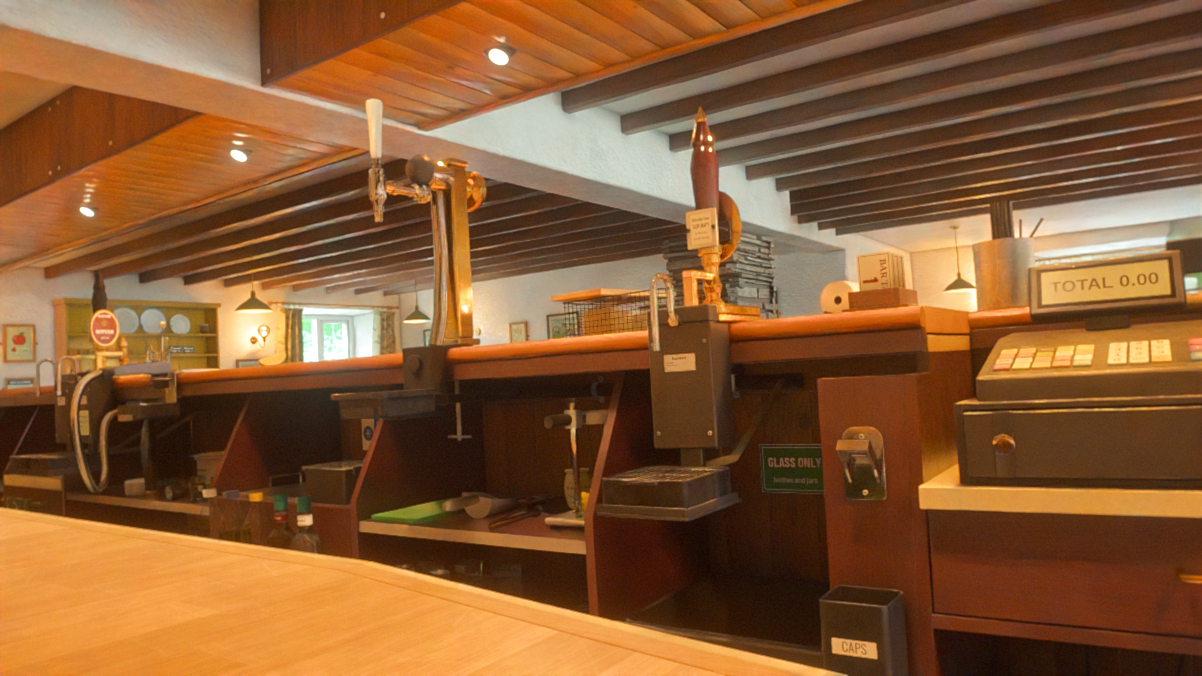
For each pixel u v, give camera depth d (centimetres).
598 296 173.5
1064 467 100.1
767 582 168.0
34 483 284.3
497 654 25.0
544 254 799.6
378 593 33.1
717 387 129.4
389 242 667.9
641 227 681.5
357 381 189.7
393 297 1081.3
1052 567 103.3
